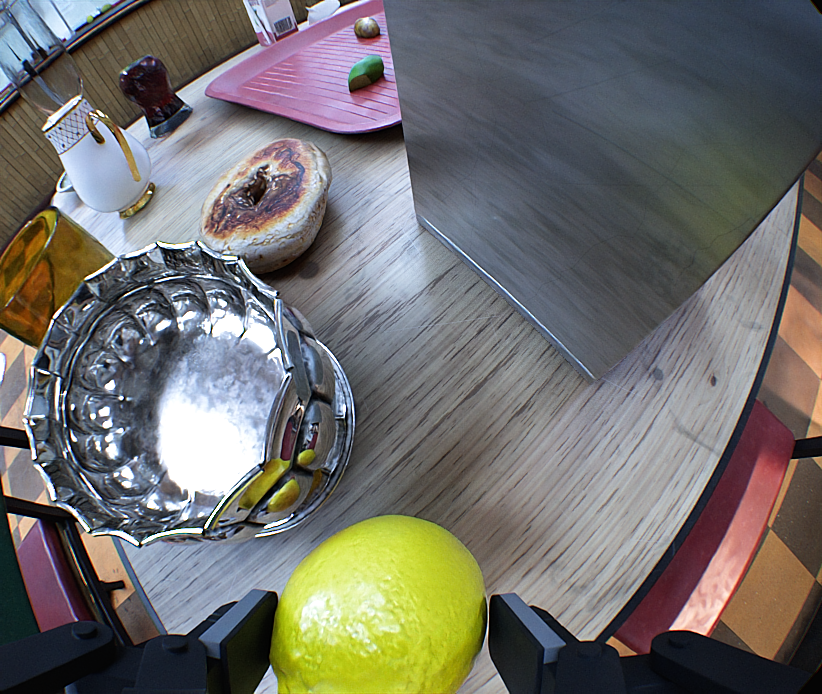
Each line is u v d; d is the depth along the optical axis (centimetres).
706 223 5.8
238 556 13.2
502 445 14.0
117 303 14.7
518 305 15.8
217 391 15.3
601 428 13.6
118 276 13.4
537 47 6.4
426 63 9.7
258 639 6.6
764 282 14.9
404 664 5.8
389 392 15.6
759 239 16.1
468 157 11.7
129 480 13.5
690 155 5.2
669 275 7.5
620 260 8.8
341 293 18.2
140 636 69.0
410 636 6.2
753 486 31.5
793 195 17.3
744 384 12.9
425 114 11.9
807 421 67.6
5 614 17.1
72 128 16.7
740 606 52.6
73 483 9.6
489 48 7.4
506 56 7.3
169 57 191.0
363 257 19.0
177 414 15.1
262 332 16.2
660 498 11.8
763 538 58.6
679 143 5.2
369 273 18.5
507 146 9.7
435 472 13.9
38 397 11.0
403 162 22.0
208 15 186.3
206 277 14.0
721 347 14.0
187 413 15.0
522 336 15.8
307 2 228.9
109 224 25.6
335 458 14.4
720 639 50.3
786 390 73.4
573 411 14.1
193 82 38.2
